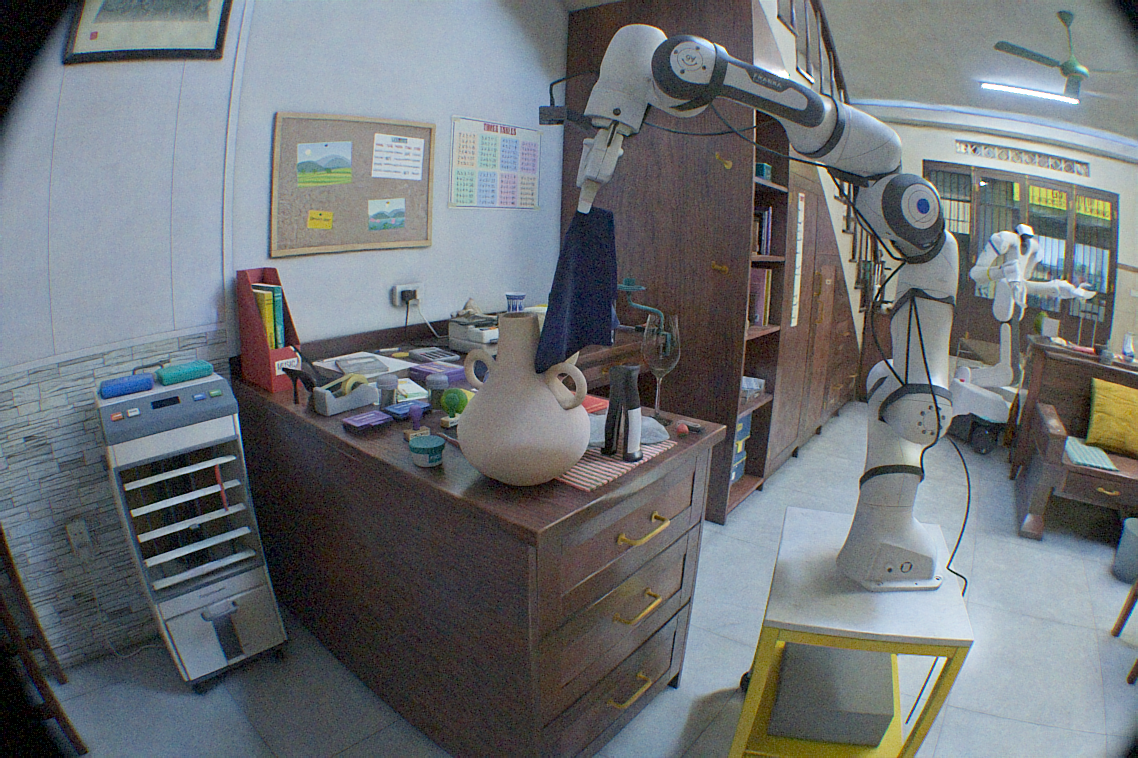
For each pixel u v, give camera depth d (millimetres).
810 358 2976
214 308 1413
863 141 773
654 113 2185
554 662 914
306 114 1499
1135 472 1744
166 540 1233
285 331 1446
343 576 1233
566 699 970
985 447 3067
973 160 5615
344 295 1790
